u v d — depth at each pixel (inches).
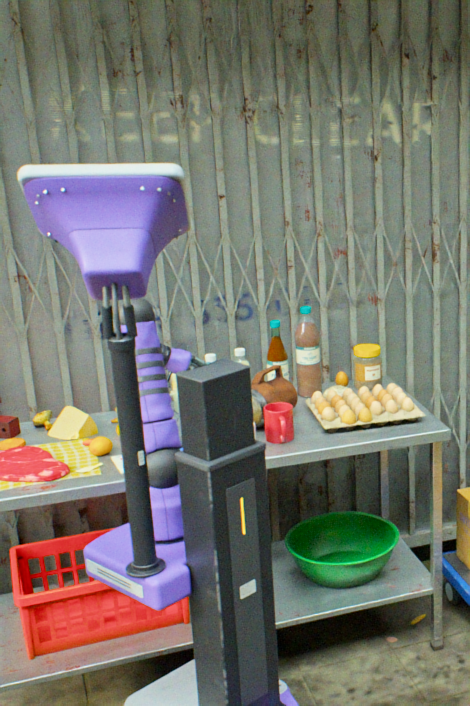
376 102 131.78
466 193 140.68
